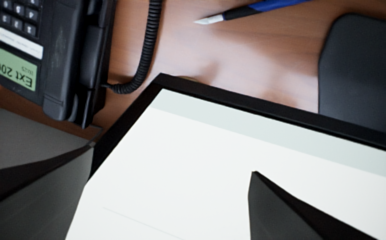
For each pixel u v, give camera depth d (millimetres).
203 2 305
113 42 371
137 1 330
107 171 173
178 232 147
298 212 81
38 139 502
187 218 153
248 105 231
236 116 221
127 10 341
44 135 513
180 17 322
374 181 180
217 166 182
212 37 321
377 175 184
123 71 389
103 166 176
